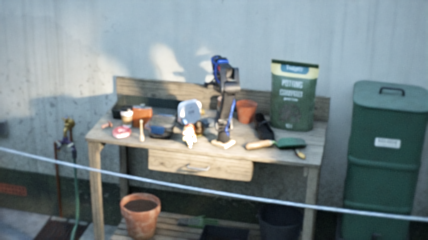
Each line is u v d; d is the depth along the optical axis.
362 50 3.685
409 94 3.558
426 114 3.400
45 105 4.214
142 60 3.967
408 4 3.536
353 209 3.674
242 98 3.907
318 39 3.712
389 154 3.502
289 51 3.771
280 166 4.052
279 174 4.074
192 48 3.878
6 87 4.222
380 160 3.526
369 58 3.694
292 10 3.679
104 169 4.305
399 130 3.439
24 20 4.019
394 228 3.668
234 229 4.031
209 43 3.846
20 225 4.409
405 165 3.507
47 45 4.052
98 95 4.112
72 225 4.448
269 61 3.817
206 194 4.226
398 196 3.587
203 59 3.890
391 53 3.658
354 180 3.607
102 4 3.882
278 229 3.753
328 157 3.968
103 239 3.902
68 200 4.451
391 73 3.700
